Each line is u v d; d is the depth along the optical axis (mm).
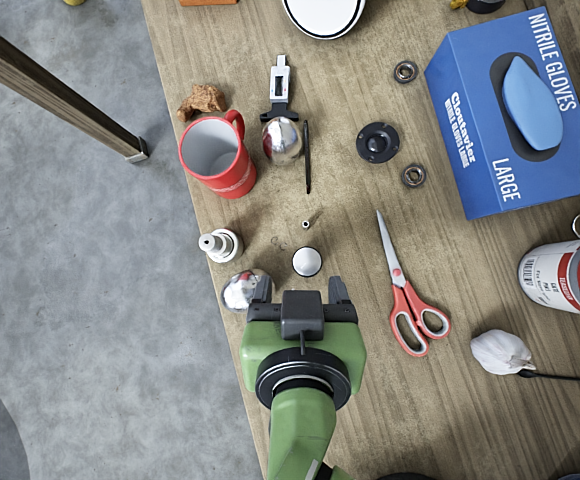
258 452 356
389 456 339
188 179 398
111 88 1427
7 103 1486
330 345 178
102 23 1467
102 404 1287
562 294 281
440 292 350
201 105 380
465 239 352
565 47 336
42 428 1308
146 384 1274
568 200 343
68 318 1342
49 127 1446
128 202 1362
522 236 345
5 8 1542
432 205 360
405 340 349
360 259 363
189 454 1226
